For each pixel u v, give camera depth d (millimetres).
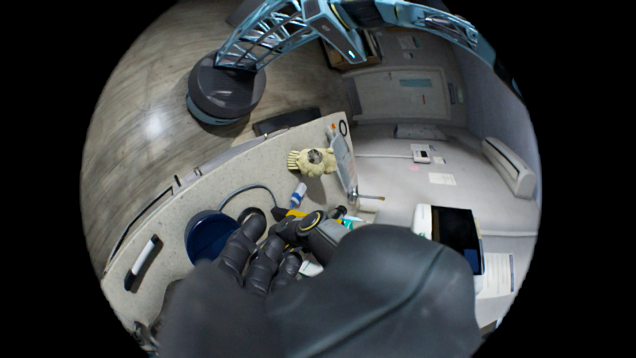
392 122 2482
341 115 524
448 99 1471
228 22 567
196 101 582
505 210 265
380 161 1191
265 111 1260
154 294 92
